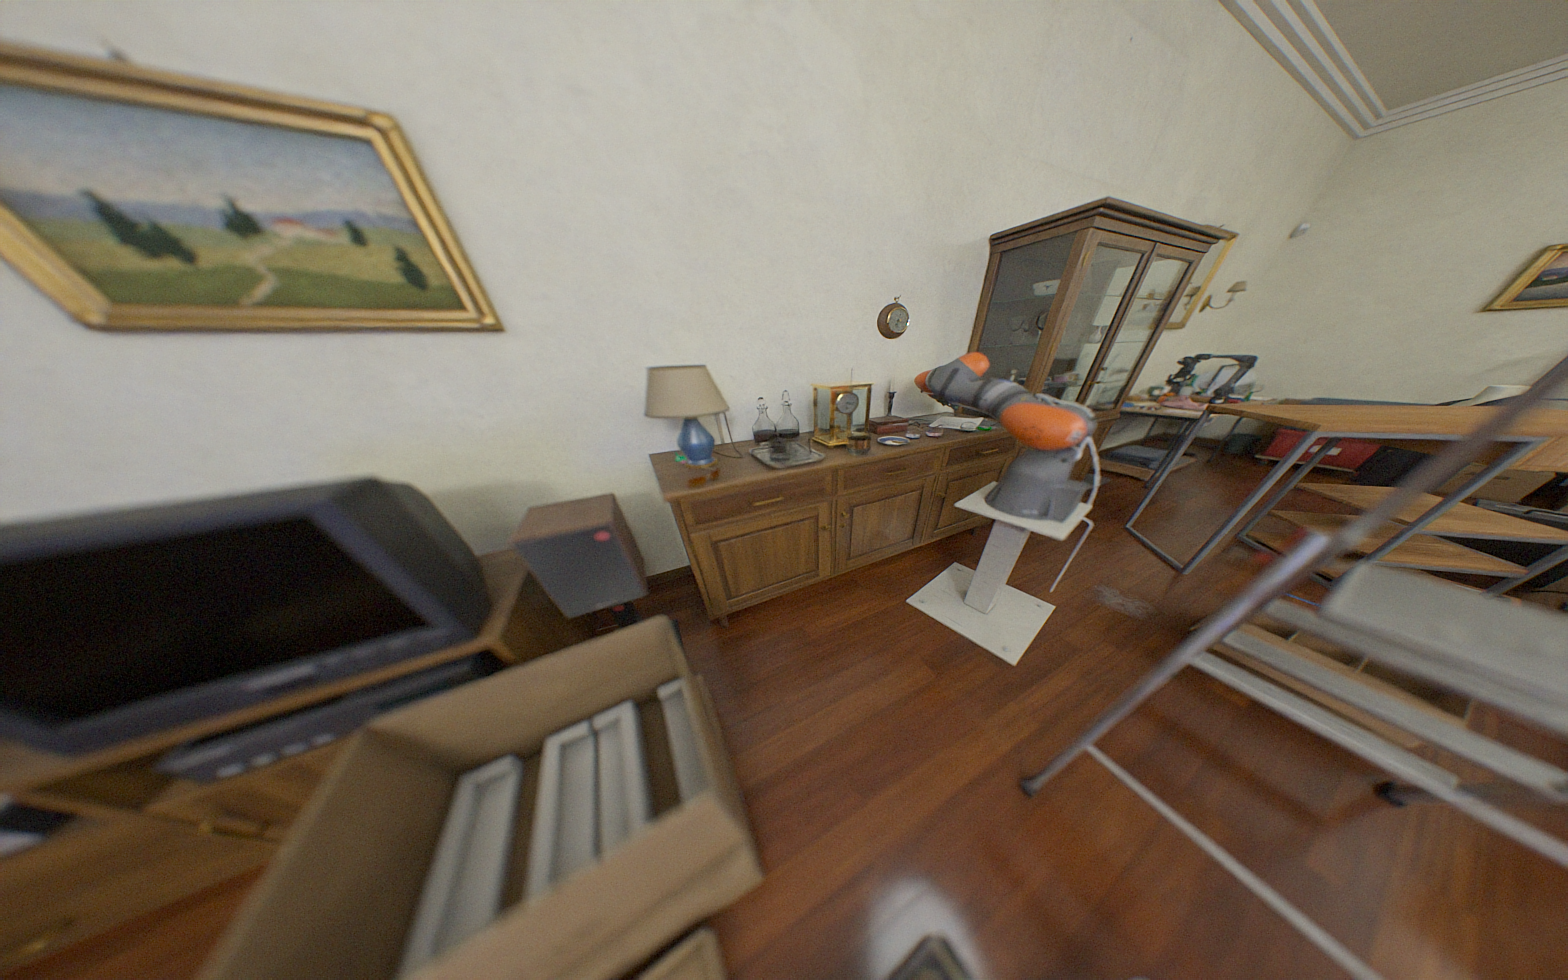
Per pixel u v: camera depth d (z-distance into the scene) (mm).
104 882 612
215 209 675
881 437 1395
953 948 572
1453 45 1823
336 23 642
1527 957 608
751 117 969
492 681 638
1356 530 527
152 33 577
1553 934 630
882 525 1472
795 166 1074
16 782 481
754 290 1203
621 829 644
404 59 691
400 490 679
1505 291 2226
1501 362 2313
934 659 1225
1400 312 2554
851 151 1121
